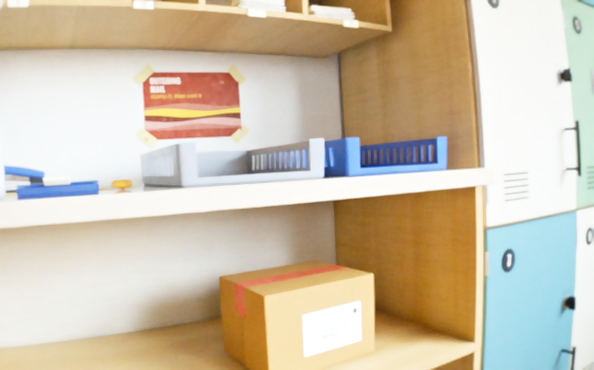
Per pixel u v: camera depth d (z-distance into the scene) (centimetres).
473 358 90.7
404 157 105.0
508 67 98.9
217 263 120.1
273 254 127.2
